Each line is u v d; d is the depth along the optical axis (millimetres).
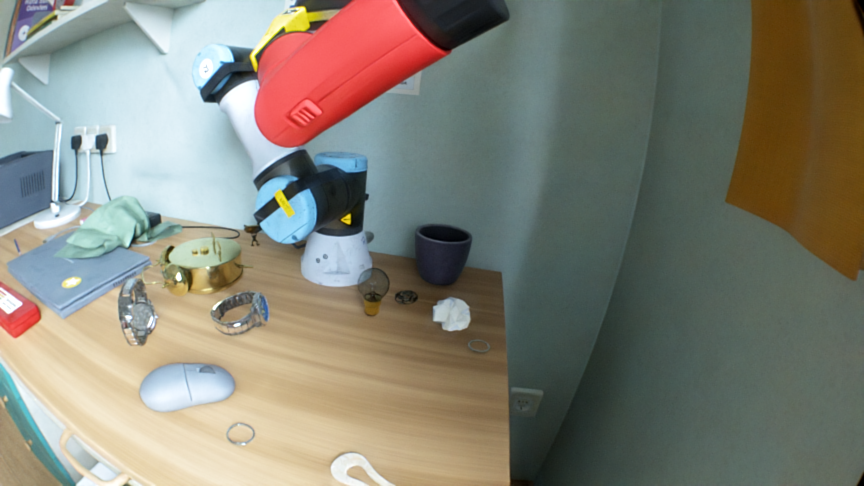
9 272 443
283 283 626
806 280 220
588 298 774
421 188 757
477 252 781
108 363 355
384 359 473
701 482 298
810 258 217
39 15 606
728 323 345
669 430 413
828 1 57
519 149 701
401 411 390
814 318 199
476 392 430
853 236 74
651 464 426
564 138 679
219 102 486
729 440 279
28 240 597
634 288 650
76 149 840
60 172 926
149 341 417
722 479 263
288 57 189
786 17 119
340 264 641
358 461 314
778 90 143
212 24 700
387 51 151
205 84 465
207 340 449
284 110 182
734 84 351
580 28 603
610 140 664
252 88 489
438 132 716
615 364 666
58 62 789
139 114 802
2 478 410
